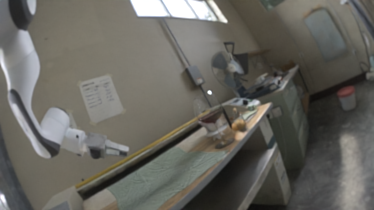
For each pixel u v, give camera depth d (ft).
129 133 3.291
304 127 4.946
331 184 2.588
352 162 2.510
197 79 4.839
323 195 2.506
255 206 3.866
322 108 6.823
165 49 4.667
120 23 3.981
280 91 4.090
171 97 4.243
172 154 2.417
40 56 2.439
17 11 0.407
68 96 2.707
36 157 1.969
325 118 5.740
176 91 4.406
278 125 4.479
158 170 2.105
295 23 7.654
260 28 9.582
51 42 2.657
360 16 2.453
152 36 4.530
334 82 7.015
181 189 1.289
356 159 2.444
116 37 3.781
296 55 8.487
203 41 6.004
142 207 1.217
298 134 4.170
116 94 3.372
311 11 6.406
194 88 4.850
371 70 4.028
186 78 4.787
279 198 3.139
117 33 3.833
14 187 1.393
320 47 6.921
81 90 2.909
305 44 7.737
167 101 4.129
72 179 2.288
